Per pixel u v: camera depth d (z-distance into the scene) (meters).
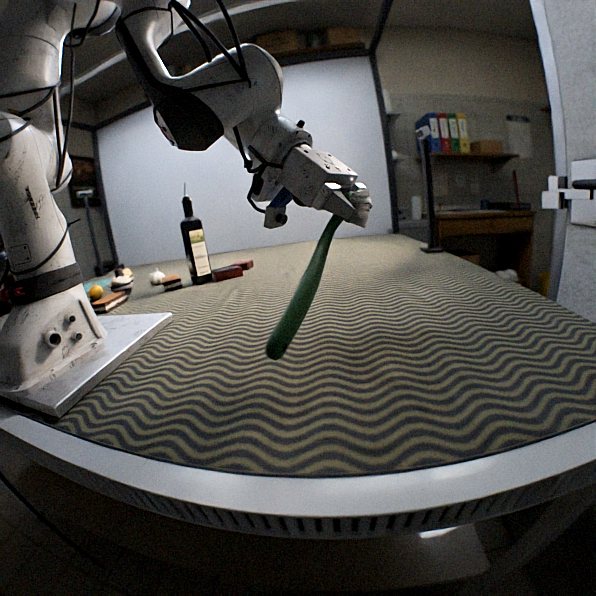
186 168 1.274
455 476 0.126
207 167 1.260
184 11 0.211
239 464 0.166
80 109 1.858
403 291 0.461
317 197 0.291
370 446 0.167
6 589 0.334
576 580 0.216
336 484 0.144
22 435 0.180
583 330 0.213
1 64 0.187
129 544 0.476
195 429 0.205
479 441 0.142
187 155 1.252
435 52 1.600
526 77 1.496
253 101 0.285
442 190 1.977
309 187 0.304
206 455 0.176
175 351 0.356
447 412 0.179
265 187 0.368
